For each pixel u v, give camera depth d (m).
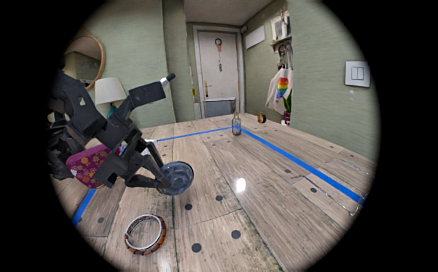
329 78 0.362
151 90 0.144
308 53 0.417
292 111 0.589
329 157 0.273
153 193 0.231
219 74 2.141
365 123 0.257
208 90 2.174
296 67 0.501
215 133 0.545
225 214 0.179
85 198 0.194
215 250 0.125
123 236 0.134
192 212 0.187
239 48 2.009
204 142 0.462
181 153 0.393
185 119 1.439
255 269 0.095
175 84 1.284
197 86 2.022
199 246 0.131
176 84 1.287
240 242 0.132
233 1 1.169
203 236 0.146
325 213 0.138
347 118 0.324
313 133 0.487
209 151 0.391
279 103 1.311
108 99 0.705
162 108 1.091
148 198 0.217
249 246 0.125
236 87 2.318
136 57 0.885
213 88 2.190
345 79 0.301
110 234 0.132
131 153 0.141
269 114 1.789
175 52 1.177
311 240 0.108
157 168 0.166
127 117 0.157
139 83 0.962
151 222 0.166
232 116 0.836
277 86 1.313
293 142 0.389
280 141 0.408
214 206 0.197
